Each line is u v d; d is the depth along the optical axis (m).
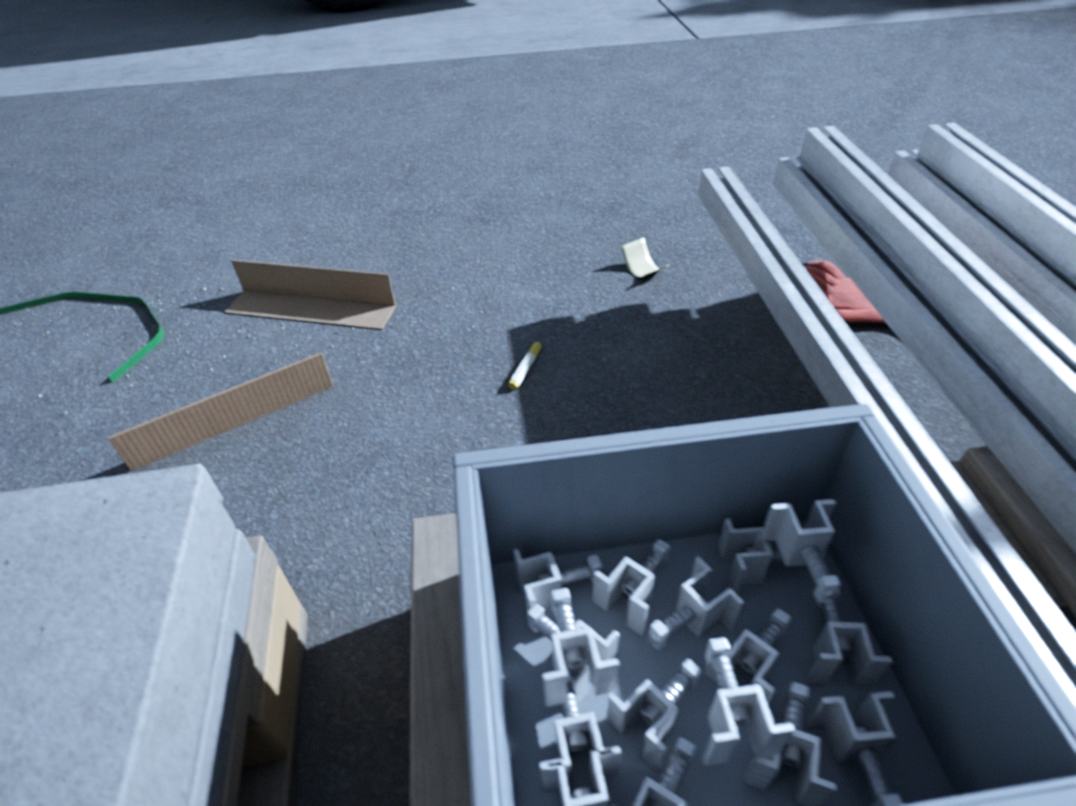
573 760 0.430
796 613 0.497
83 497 0.454
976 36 1.851
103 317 1.045
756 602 0.504
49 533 0.434
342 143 1.478
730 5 2.131
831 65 1.726
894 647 0.458
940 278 0.698
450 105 1.614
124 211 1.287
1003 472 0.596
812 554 0.455
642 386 0.898
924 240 0.722
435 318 1.018
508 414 0.868
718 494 0.510
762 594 0.508
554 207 1.247
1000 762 0.367
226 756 0.447
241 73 1.819
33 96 1.743
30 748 0.340
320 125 1.552
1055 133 1.405
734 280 1.064
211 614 0.458
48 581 0.408
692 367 0.921
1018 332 0.609
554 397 0.888
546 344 0.966
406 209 1.259
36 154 1.485
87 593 0.402
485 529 0.481
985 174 0.835
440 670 0.484
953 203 0.858
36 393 0.924
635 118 1.526
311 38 2.020
